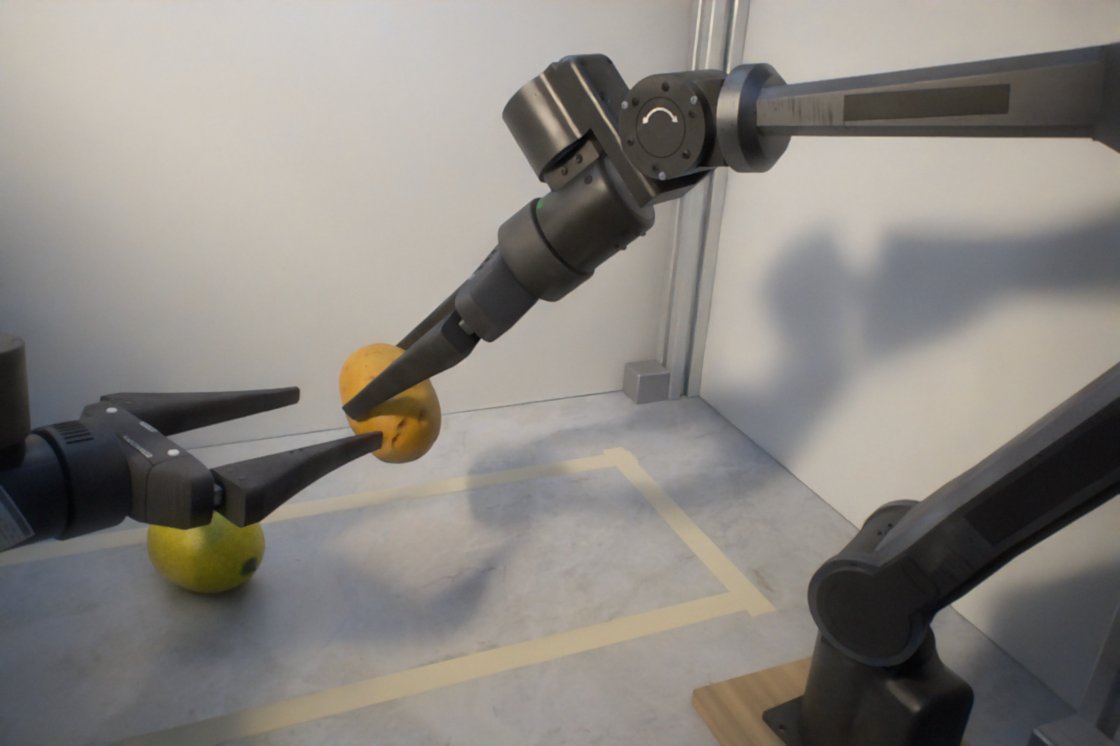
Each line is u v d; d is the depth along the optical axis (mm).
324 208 815
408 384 581
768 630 663
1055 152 570
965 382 659
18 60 683
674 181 522
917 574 445
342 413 905
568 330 966
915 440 713
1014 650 645
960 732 497
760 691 587
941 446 688
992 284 627
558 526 772
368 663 612
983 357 641
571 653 630
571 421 950
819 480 833
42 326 766
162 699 574
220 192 776
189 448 859
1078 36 547
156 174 751
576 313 961
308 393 882
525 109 537
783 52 810
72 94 705
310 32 752
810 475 845
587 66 522
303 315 848
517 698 589
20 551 704
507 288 554
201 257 792
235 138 763
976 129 389
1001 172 609
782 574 725
